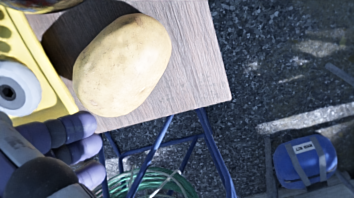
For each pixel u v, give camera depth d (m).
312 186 1.194
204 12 0.269
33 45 0.256
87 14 0.271
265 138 1.340
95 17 0.273
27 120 0.328
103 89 0.230
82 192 0.085
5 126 0.097
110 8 0.268
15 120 0.332
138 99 0.249
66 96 0.284
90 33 0.281
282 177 1.293
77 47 0.289
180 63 0.297
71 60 0.296
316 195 1.422
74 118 0.150
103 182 0.928
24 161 0.087
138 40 0.225
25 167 0.084
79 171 0.166
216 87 0.312
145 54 0.227
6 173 0.083
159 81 0.308
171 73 0.303
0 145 0.088
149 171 0.969
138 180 0.894
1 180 0.083
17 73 0.279
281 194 1.503
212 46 0.287
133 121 0.337
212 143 0.909
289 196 1.479
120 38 0.226
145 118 0.334
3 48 0.286
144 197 1.055
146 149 1.373
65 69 0.302
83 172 0.166
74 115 0.152
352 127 1.325
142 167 0.930
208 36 0.282
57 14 0.271
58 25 0.277
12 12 0.239
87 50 0.238
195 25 0.276
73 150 0.158
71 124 0.147
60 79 0.297
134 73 0.229
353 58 1.137
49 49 0.290
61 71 0.303
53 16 0.272
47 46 0.288
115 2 0.265
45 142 0.134
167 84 0.310
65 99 0.285
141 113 0.331
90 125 0.155
